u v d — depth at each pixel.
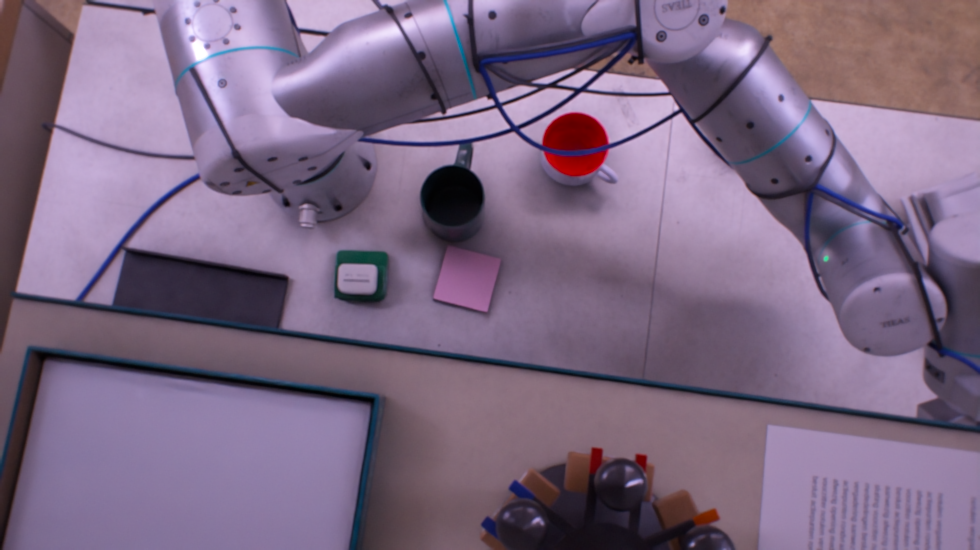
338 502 0.504
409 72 0.697
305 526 0.502
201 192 1.112
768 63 0.792
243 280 1.085
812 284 1.088
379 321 1.083
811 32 2.077
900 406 1.063
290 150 0.699
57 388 0.516
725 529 0.519
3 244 1.208
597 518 0.508
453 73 0.703
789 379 1.069
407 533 0.519
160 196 1.111
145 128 1.127
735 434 0.528
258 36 0.706
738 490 0.523
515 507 0.406
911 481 0.523
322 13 1.152
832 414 0.530
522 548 0.403
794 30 2.078
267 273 1.072
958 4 2.087
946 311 0.788
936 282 0.799
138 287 1.084
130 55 1.143
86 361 0.535
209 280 1.085
